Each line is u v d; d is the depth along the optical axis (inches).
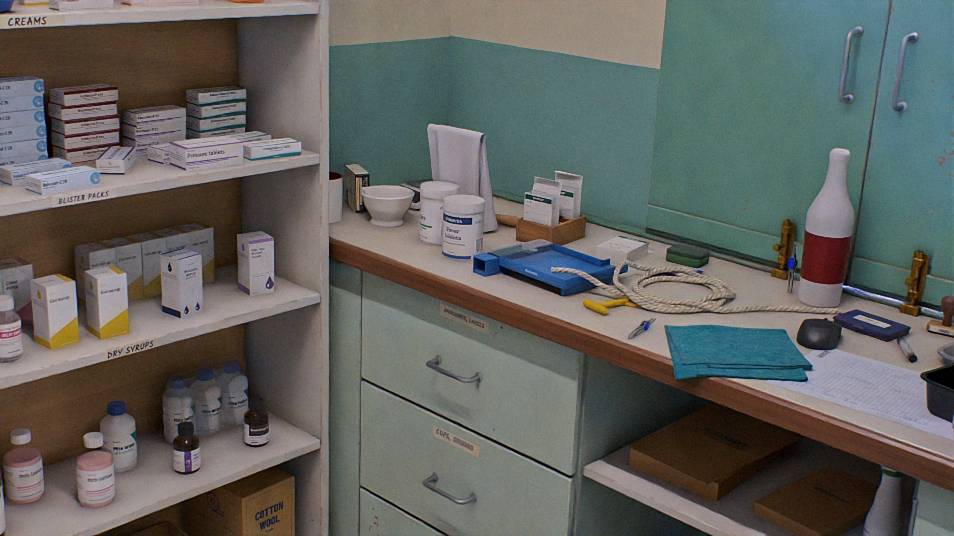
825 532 72.13
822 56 82.83
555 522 82.35
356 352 95.05
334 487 101.07
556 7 100.81
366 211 101.04
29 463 83.57
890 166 80.88
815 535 72.18
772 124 86.67
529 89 104.84
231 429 97.18
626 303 80.24
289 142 87.30
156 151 83.33
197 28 90.32
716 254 92.01
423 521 93.55
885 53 79.58
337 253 92.18
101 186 76.47
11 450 84.97
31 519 82.49
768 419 66.57
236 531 94.92
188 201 93.55
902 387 68.52
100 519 82.80
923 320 80.04
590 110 100.37
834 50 82.12
